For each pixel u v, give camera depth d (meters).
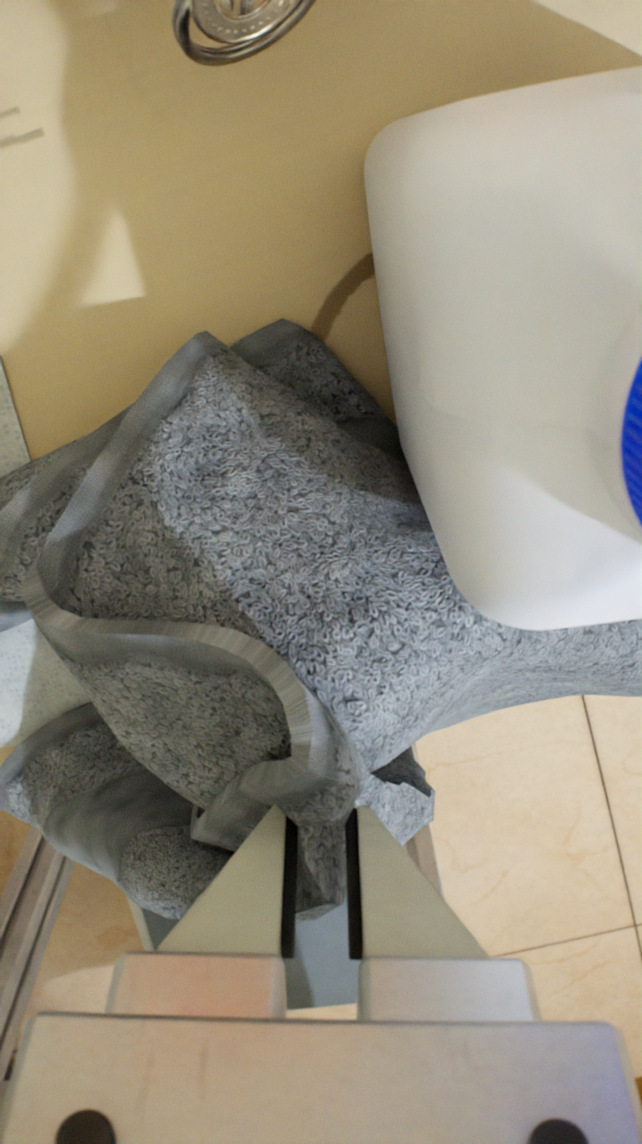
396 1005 0.114
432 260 0.110
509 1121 0.089
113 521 0.170
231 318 0.210
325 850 0.139
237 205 0.199
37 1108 0.091
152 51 0.187
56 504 0.176
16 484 0.202
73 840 0.227
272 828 0.146
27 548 0.176
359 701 0.158
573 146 0.096
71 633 0.148
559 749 1.177
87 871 1.287
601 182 0.094
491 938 1.322
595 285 0.094
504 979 0.117
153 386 0.179
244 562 0.166
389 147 0.139
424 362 0.122
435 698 0.170
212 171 0.197
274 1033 0.098
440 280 0.109
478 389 0.110
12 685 0.253
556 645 0.176
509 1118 0.089
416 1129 0.089
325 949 0.996
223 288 0.207
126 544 0.169
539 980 1.357
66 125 0.193
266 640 0.161
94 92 0.190
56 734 0.253
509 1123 0.089
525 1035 0.097
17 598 0.188
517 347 0.103
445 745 1.180
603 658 0.183
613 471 0.096
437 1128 0.089
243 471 0.173
